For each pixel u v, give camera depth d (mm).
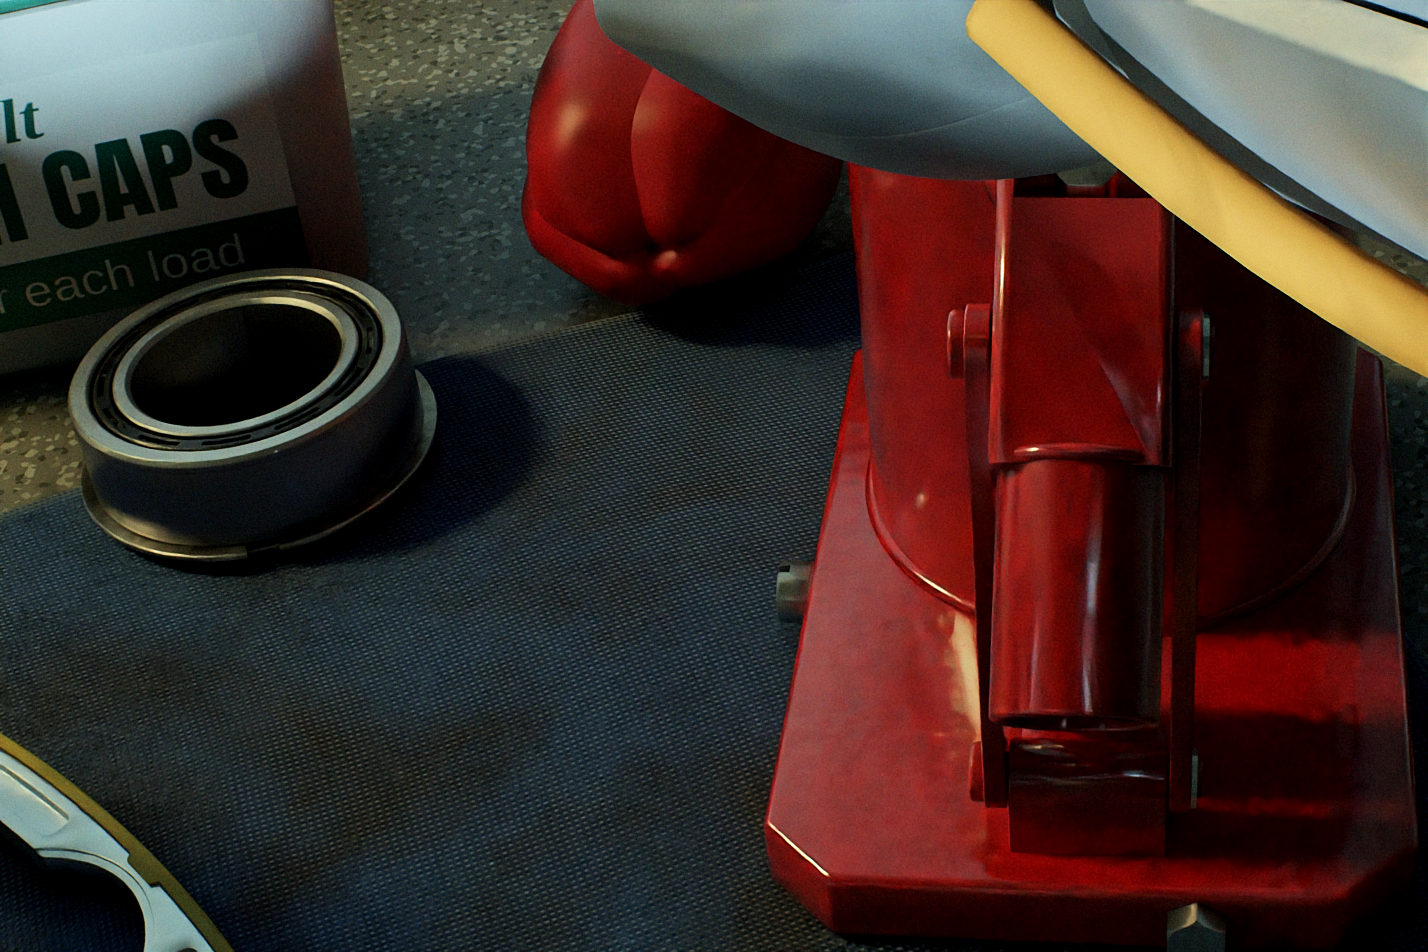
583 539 575
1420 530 549
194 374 618
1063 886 457
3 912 499
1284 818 464
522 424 611
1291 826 462
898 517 524
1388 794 466
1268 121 148
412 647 552
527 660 545
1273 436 485
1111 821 456
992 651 391
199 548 576
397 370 585
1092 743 455
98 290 635
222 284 621
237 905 494
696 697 530
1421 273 625
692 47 208
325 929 488
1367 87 133
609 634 548
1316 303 149
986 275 462
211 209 627
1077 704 378
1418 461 568
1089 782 452
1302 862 455
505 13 783
